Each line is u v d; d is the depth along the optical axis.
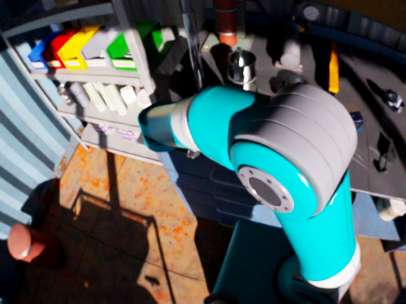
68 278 1.298
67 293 1.238
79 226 1.501
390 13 0.587
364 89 0.694
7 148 1.182
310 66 0.773
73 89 1.238
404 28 0.597
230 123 0.190
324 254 0.207
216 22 0.849
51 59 1.062
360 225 1.066
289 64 0.741
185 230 1.423
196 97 0.227
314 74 0.750
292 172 0.139
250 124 0.169
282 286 0.417
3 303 1.064
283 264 0.464
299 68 0.752
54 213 1.571
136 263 1.339
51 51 1.044
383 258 1.091
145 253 1.369
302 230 0.188
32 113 1.338
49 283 1.274
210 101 0.212
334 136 0.145
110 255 1.378
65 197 1.634
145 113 0.392
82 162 1.782
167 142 0.329
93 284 1.274
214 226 1.416
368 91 0.687
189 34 0.536
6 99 1.120
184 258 1.331
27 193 1.397
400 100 0.582
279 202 0.165
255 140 0.156
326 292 0.269
